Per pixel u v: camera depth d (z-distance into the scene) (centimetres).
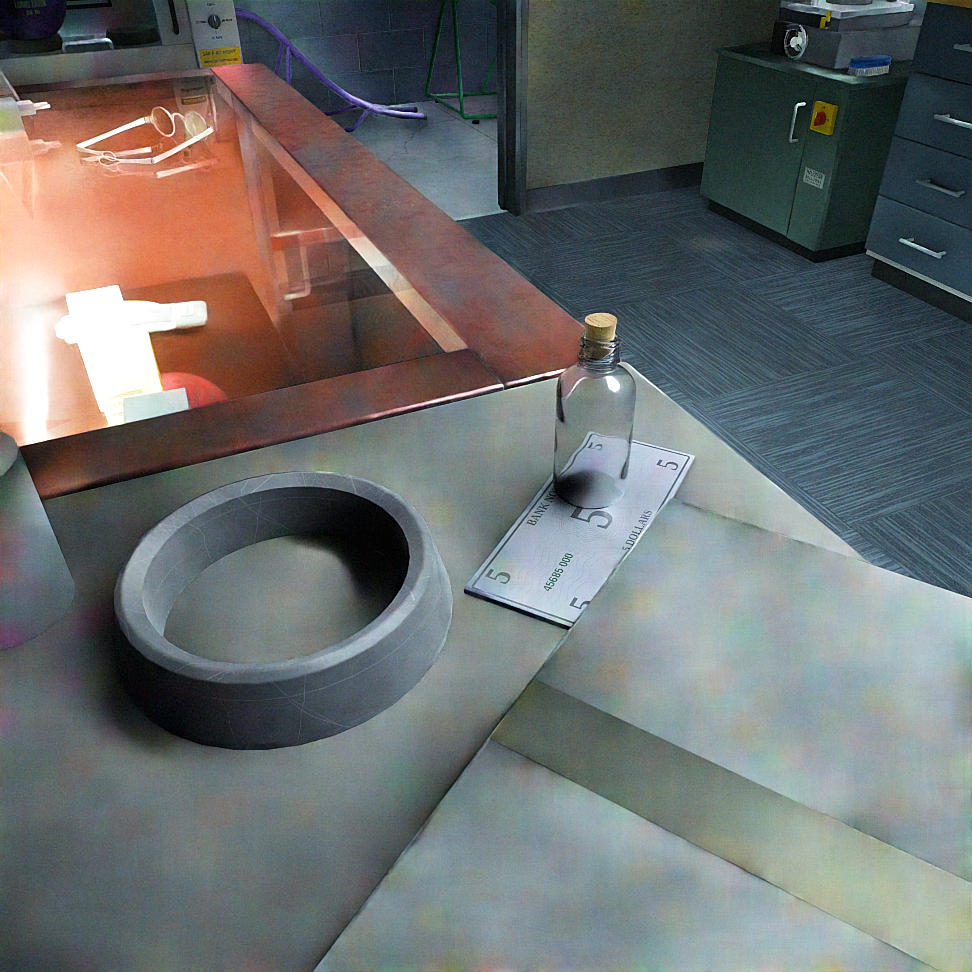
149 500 46.7
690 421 52.4
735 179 336.1
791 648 25.5
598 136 355.5
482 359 59.4
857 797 21.5
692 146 376.8
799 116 297.8
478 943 18.8
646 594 27.5
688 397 238.6
